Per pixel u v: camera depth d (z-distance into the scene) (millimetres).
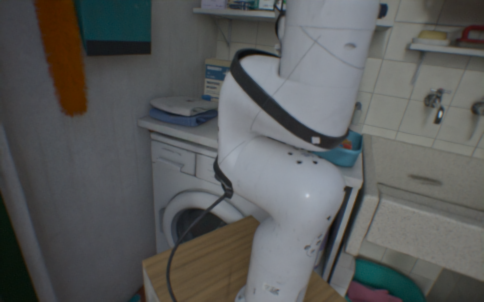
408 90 1072
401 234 677
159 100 975
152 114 967
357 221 720
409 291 1251
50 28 569
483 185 1032
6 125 588
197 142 874
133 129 970
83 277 918
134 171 1033
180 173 987
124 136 936
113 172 930
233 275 504
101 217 929
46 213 731
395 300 1235
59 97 684
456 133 1048
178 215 1035
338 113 241
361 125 1200
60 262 813
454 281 1129
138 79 929
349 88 232
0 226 454
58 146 715
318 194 274
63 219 786
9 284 492
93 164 841
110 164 908
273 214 313
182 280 483
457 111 1022
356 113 1152
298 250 309
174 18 1021
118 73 842
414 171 1128
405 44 1023
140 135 1013
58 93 614
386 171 1180
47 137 681
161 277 484
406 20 996
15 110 597
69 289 872
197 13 1150
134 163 1021
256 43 1284
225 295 462
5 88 568
